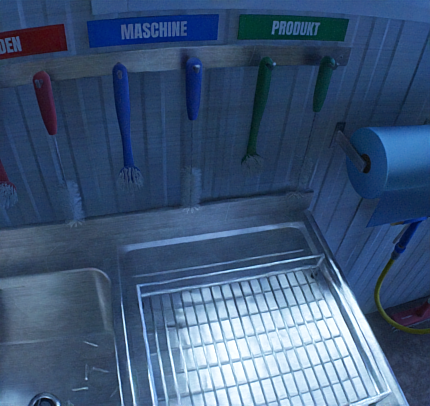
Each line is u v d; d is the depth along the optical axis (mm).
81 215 754
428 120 839
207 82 653
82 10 511
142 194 809
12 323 860
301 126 775
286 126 764
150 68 600
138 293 662
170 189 818
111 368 900
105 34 541
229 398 573
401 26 644
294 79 687
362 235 1150
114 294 744
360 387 633
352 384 594
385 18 625
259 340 651
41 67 549
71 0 495
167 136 717
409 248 1306
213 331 707
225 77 652
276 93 702
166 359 661
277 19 587
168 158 756
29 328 890
